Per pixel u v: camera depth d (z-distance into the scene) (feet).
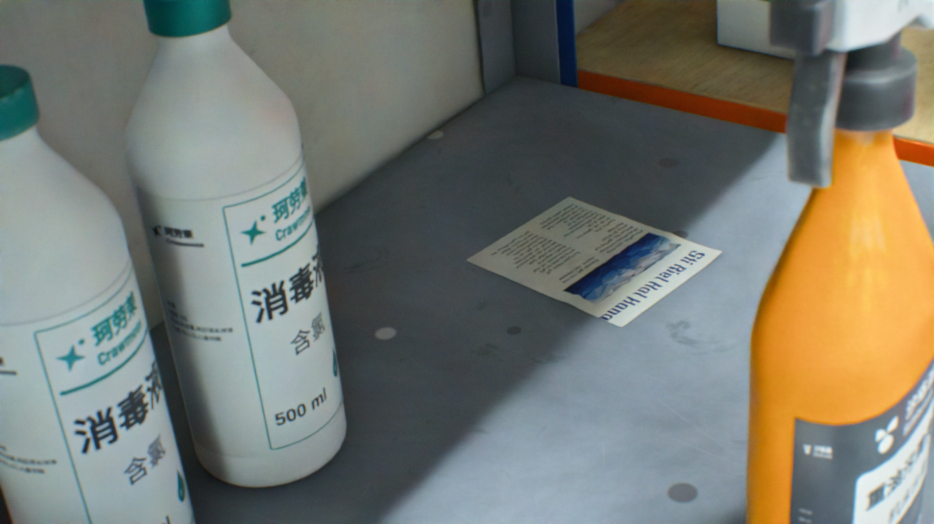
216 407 2.098
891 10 1.462
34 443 1.782
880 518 1.735
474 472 2.175
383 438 2.261
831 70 1.421
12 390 1.741
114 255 1.747
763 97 3.156
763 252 2.626
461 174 2.968
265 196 1.939
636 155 2.977
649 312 2.494
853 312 1.585
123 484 1.850
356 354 2.459
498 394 2.333
